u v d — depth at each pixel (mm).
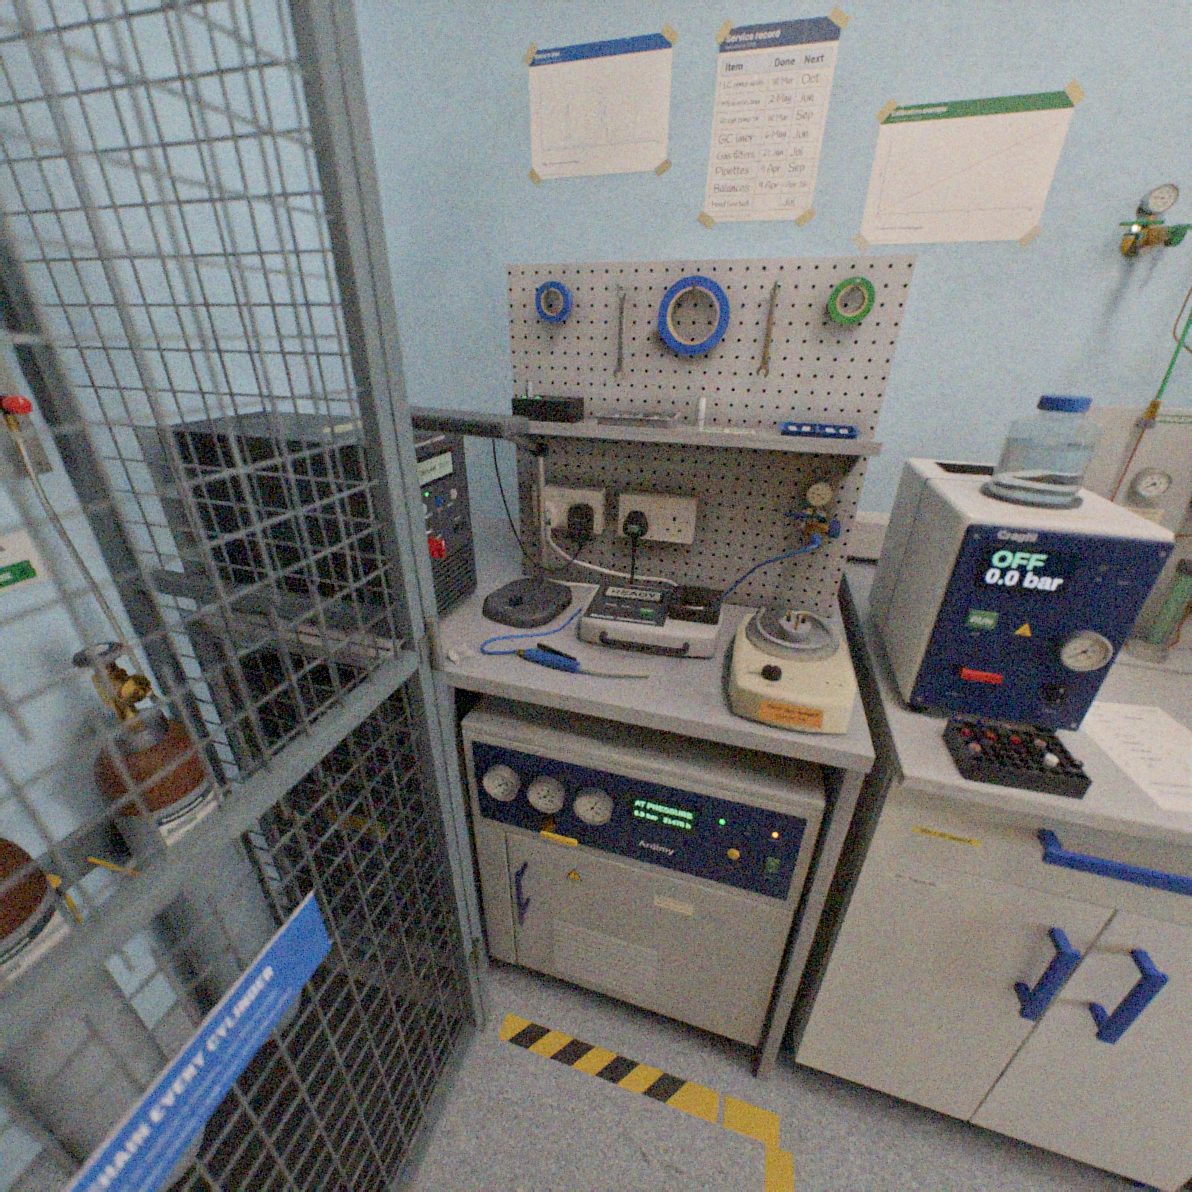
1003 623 670
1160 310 962
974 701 723
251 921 523
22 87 715
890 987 873
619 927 1037
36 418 776
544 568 1042
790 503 955
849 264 787
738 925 933
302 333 482
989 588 658
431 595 728
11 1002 339
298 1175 966
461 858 936
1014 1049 849
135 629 944
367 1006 1208
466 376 1400
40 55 294
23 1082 731
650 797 860
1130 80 860
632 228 1149
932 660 716
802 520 955
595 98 1073
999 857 710
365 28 1140
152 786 819
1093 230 944
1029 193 947
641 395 953
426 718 762
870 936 838
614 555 1102
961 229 994
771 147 1025
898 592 864
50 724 843
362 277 529
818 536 863
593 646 925
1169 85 850
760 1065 1075
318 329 1233
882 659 897
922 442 1157
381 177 1256
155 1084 439
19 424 742
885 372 830
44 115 739
